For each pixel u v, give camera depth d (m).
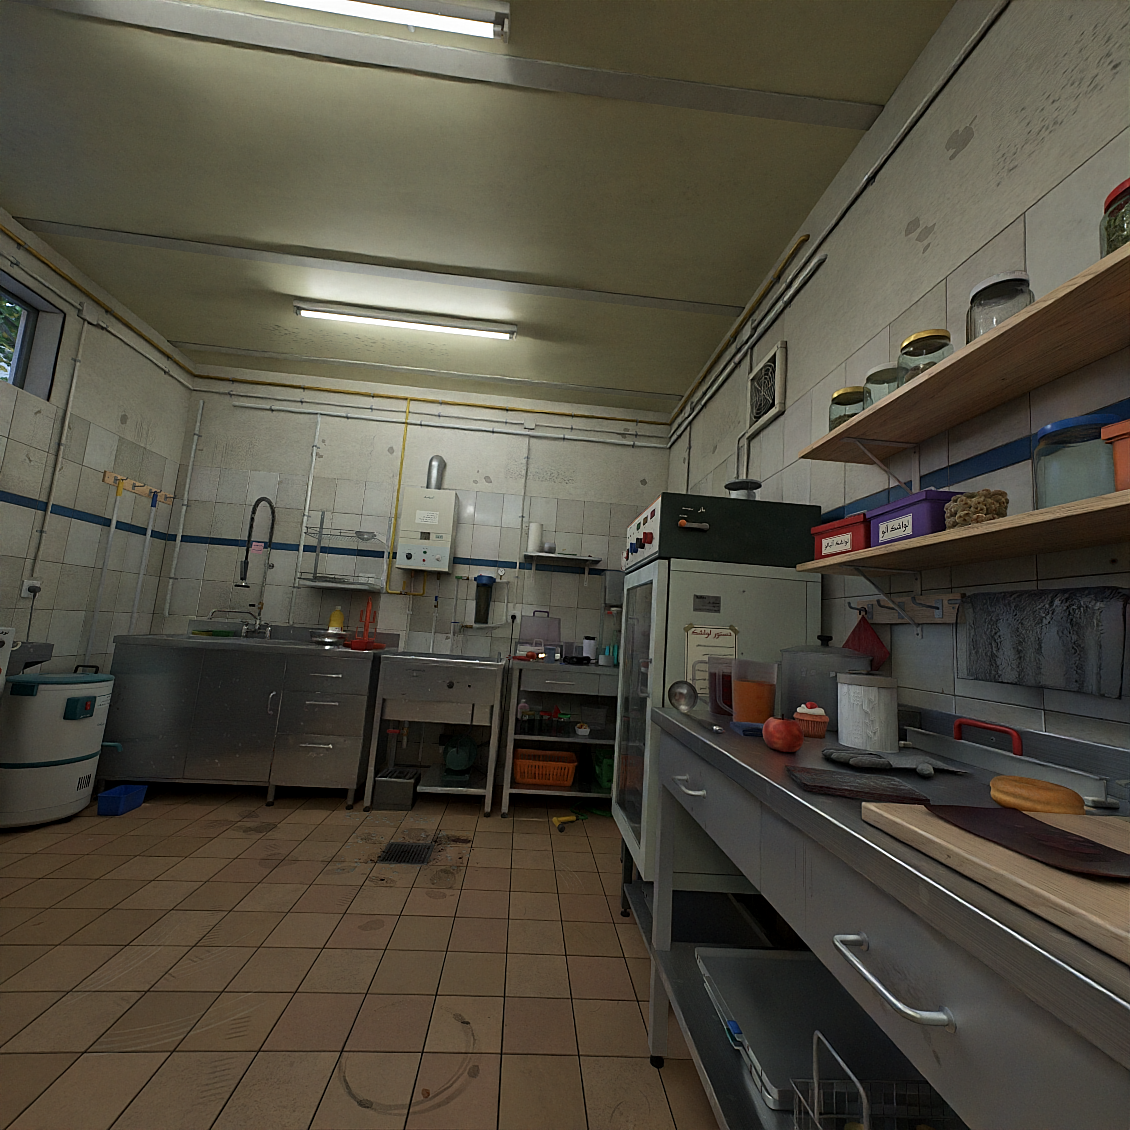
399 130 1.835
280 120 1.838
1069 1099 0.366
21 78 1.786
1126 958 0.367
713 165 1.877
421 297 2.750
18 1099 1.148
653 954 1.362
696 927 1.735
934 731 1.213
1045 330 0.872
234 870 2.143
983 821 0.579
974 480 1.182
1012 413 1.105
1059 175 1.057
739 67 1.563
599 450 3.843
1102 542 0.892
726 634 1.633
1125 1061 0.326
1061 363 0.963
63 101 1.850
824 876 0.646
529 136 1.818
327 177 2.053
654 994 1.338
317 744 2.870
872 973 0.509
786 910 0.726
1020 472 1.075
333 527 3.635
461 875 2.222
